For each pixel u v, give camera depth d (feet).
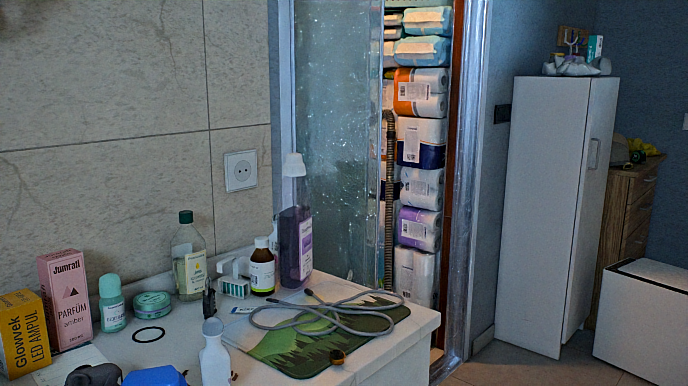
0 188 2.818
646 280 7.334
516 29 7.550
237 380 2.697
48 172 2.992
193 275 3.514
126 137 3.316
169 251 3.688
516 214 8.073
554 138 7.500
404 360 3.306
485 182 7.559
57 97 2.967
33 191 2.947
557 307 7.908
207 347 2.409
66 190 3.084
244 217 4.169
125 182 3.357
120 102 3.251
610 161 8.535
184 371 2.769
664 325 7.197
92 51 3.074
